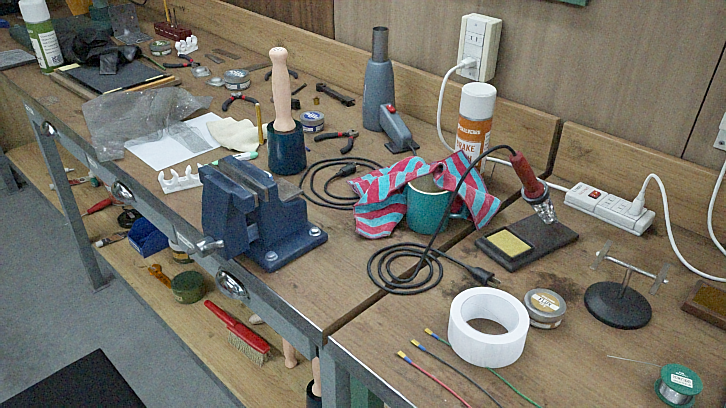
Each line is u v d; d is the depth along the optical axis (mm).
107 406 1698
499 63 1168
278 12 1636
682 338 793
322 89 1501
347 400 969
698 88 919
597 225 1015
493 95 1018
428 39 1277
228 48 1795
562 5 1024
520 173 846
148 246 1960
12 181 2644
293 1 1567
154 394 1737
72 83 1495
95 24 1875
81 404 1703
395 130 1230
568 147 1109
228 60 1705
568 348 776
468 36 1140
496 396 710
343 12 1441
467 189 970
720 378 737
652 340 789
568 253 948
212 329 1696
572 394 713
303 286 875
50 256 2283
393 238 978
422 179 1005
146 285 1855
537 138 1152
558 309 798
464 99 1031
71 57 1567
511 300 785
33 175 2424
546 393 714
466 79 1246
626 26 960
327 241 970
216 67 1655
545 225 993
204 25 1928
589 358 762
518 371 742
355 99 1471
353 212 1038
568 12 1021
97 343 1905
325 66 1548
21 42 1782
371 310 833
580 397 710
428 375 734
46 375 1795
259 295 907
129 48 1606
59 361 1842
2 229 2431
